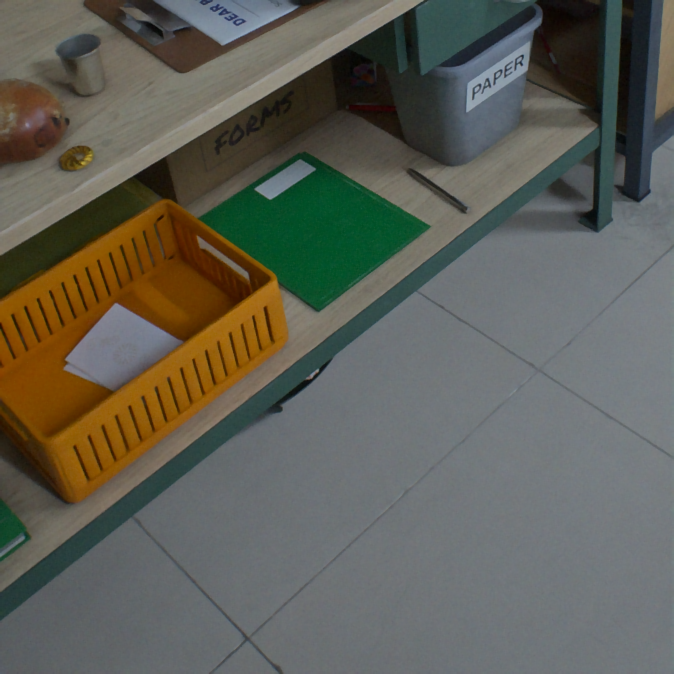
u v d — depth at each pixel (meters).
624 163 2.156
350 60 2.046
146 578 1.543
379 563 1.527
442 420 1.710
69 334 1.586
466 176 1.801
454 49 1.466
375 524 1.576
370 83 2.028
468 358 1.803
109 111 1.172
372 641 1.440
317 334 1.557
